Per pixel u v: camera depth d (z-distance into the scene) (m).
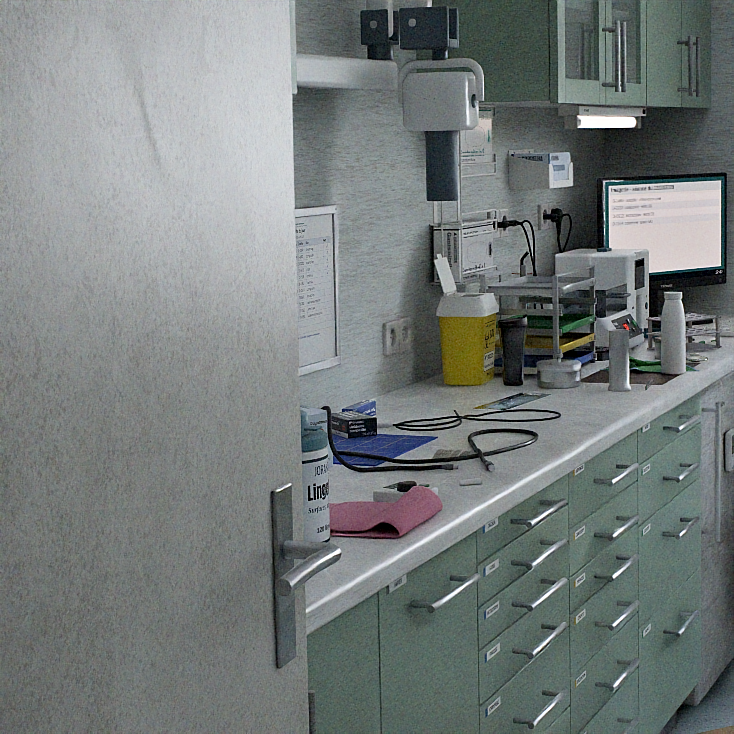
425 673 2.613
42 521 1.263
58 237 1.277
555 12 3.903
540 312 4.100
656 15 4.707
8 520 1.218
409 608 2.547
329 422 3.002
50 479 1.272
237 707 1.603
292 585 1.561
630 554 3.690
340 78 3.447
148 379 1.419
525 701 3.060
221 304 1.552
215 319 1.541
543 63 3.926
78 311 1.307
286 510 1.693
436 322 4.204
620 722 3.652
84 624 1.325
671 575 4.033
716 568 4.545
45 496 1.266
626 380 3.883
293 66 2.683
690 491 4.188
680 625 4.130
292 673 1.730
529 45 3.933
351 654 2.359
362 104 3.765
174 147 1.457
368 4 3.673
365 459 3.109
